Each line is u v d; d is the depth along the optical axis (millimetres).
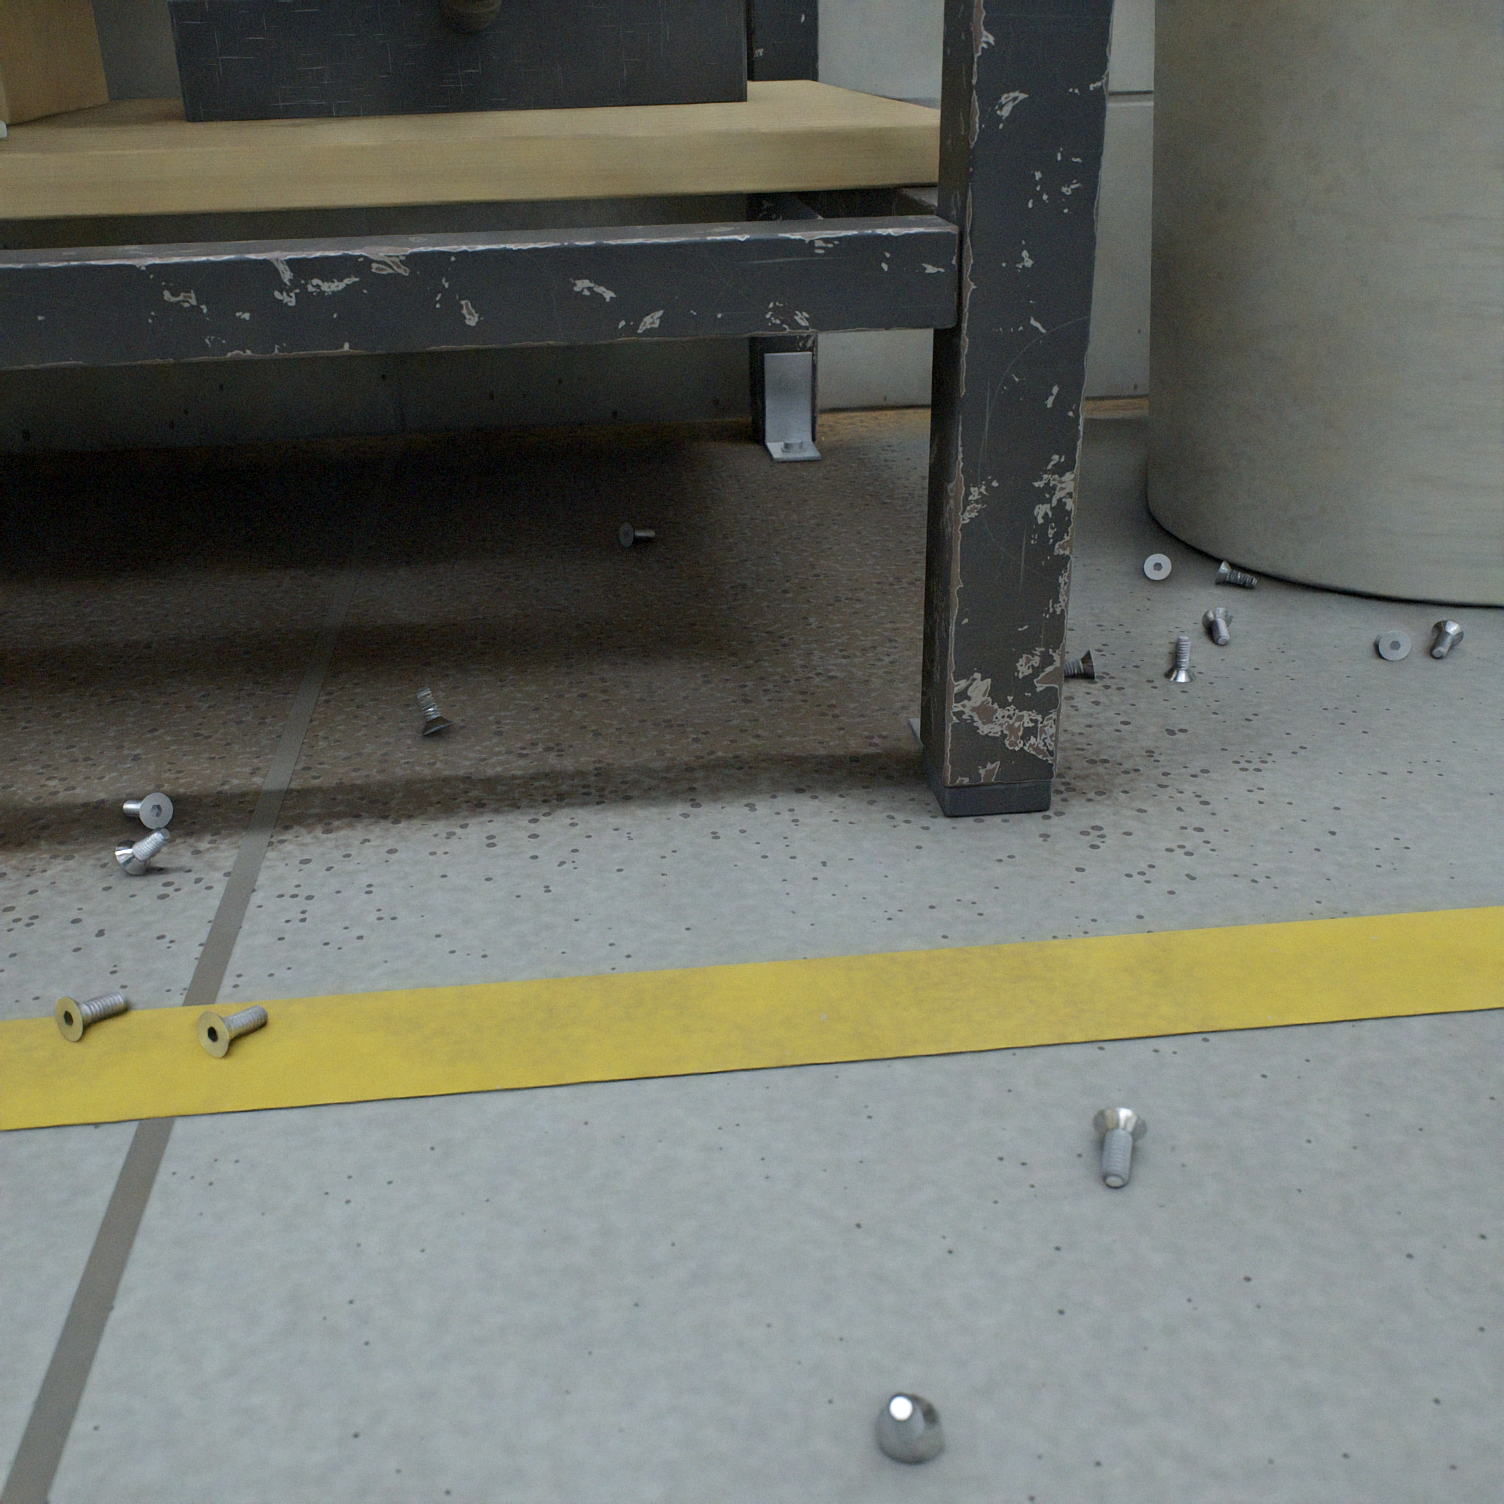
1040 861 508
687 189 548
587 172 542
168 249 451
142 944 476
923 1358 322
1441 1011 426
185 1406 316
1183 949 457
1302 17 637
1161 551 792
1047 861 508
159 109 781
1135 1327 328
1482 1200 360
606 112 653
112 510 908
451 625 721
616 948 467
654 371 1051
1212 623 682
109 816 554
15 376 1011
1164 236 759
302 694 649
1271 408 713
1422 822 525
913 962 455
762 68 908
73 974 461
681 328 459
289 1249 355
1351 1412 307
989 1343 325
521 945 470
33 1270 351
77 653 700
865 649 680
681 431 1041
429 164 536
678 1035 425
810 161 548
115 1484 299
